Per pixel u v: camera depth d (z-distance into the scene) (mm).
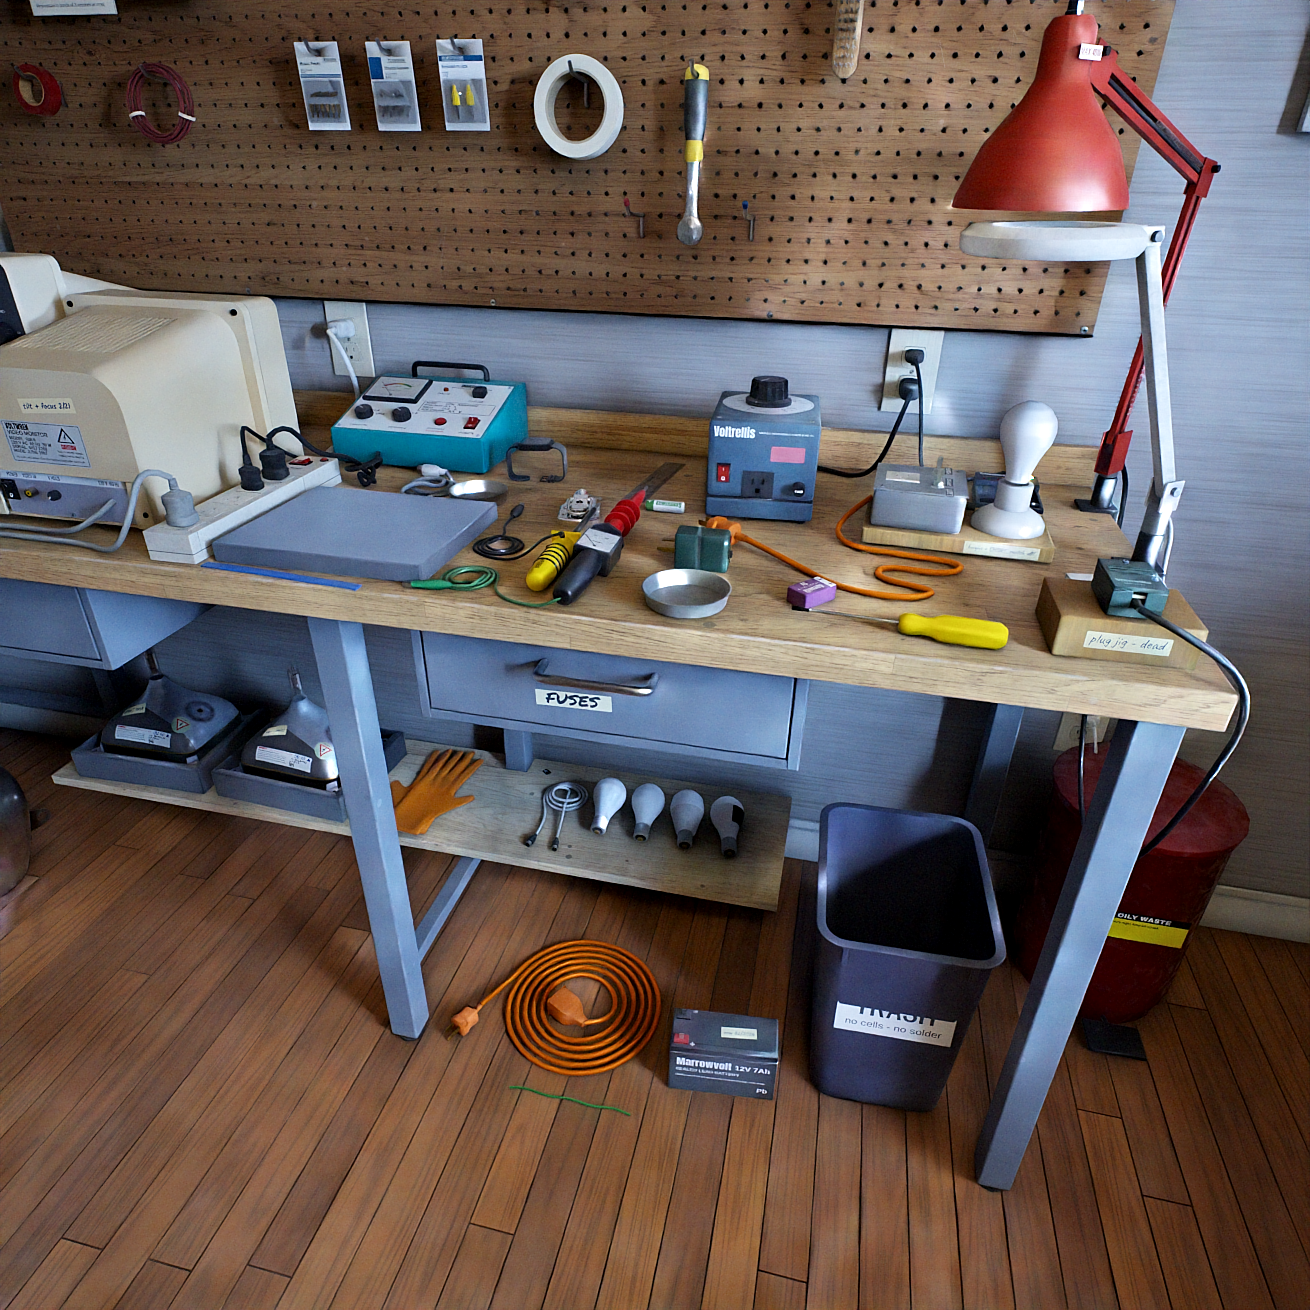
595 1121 1183
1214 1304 1000
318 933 1469
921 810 1551
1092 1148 1161
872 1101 1204
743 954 1444
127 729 1556
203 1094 1208
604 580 894
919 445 1111
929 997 1071
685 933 1483
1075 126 718
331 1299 990
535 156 1159
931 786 1522
